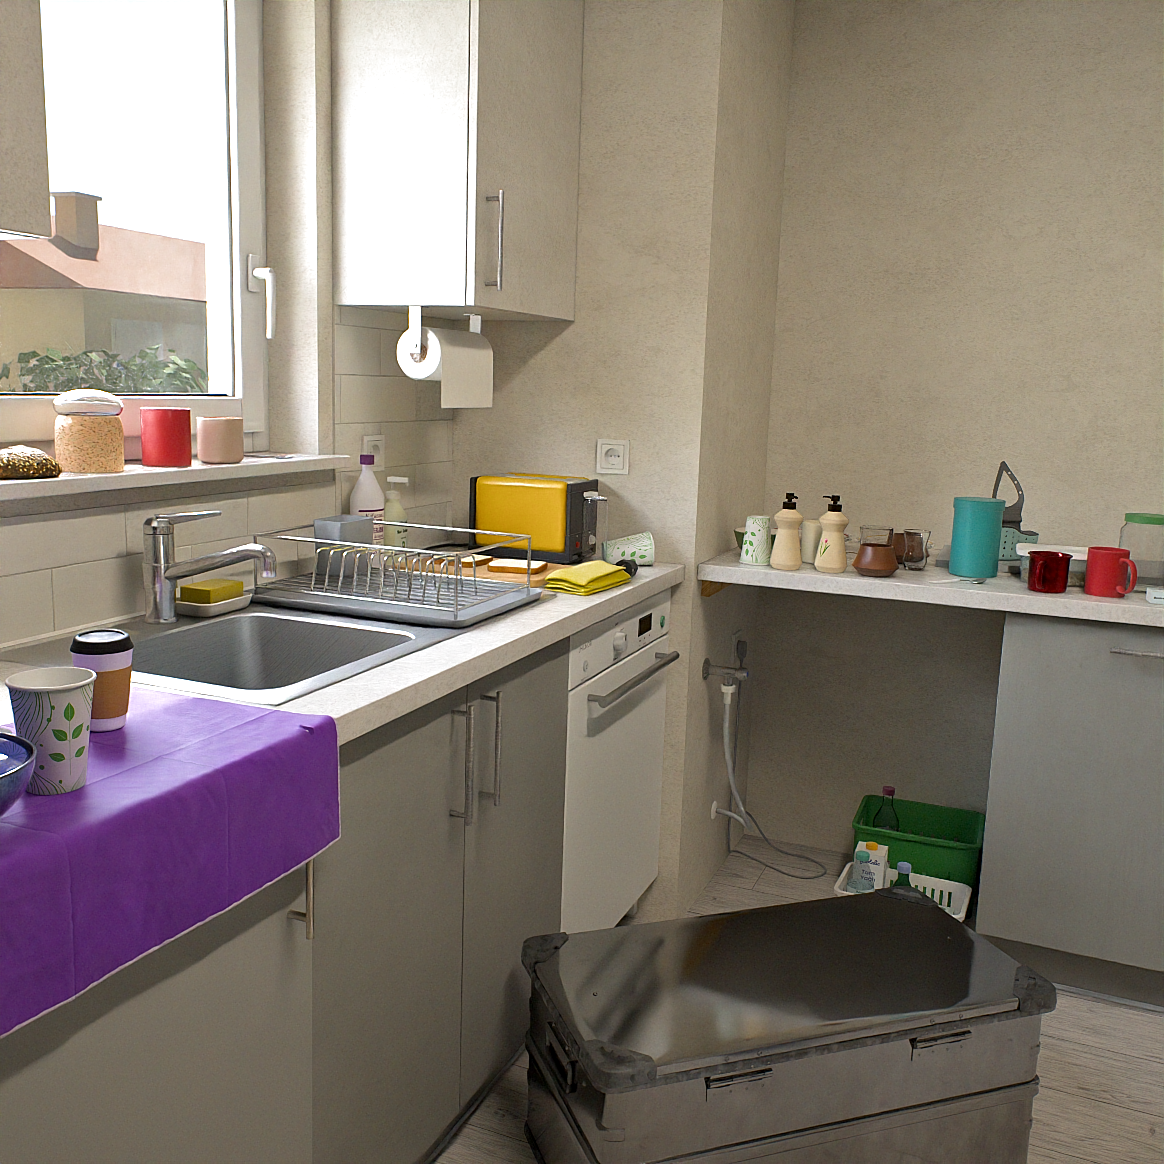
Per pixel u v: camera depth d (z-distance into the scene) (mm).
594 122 2564
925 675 3088
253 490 2138
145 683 1483
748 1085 1692
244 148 2182
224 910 1193
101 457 1764
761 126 2792
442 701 1670
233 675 1915
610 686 2326
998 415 2923
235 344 2231
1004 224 2855
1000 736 2454
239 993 1288
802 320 3083
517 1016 2043
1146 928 2394
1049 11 2752
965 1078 1837
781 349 3116
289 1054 1389
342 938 1482
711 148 2470
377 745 1515
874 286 2998
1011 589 2433
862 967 1915
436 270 2217
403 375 2583
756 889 2992
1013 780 2456
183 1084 1216
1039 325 2856
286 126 2246
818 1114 1748
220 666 1886
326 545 2139
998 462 2939
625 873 2531
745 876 3069
